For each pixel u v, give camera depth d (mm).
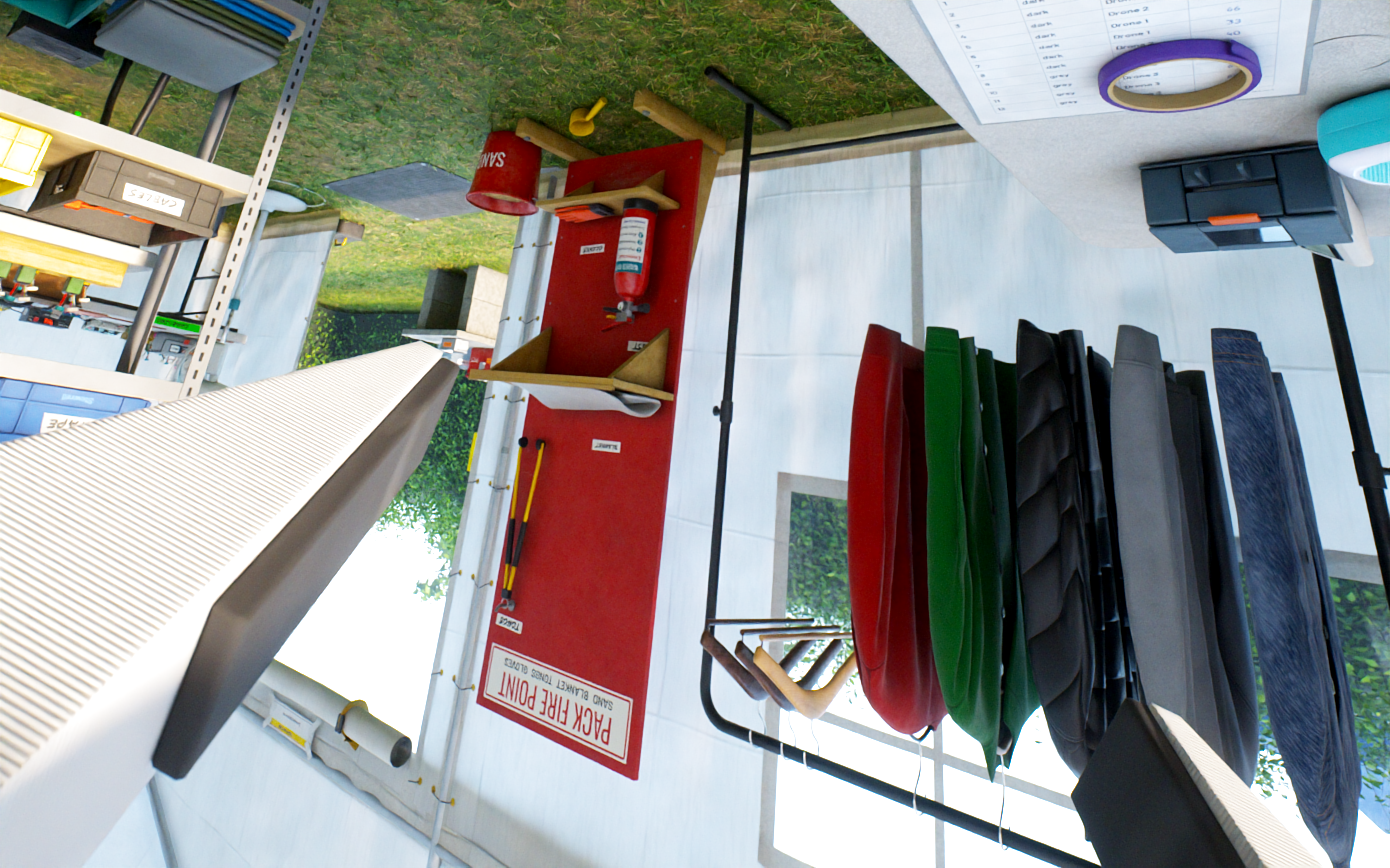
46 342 4447
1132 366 1336
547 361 2677
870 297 2223
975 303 2034
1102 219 858
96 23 2603
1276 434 1185
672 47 2212
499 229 4341
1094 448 1449
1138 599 1200
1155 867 55
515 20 2203
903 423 1647
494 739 2456
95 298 3997
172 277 4972
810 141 2556
